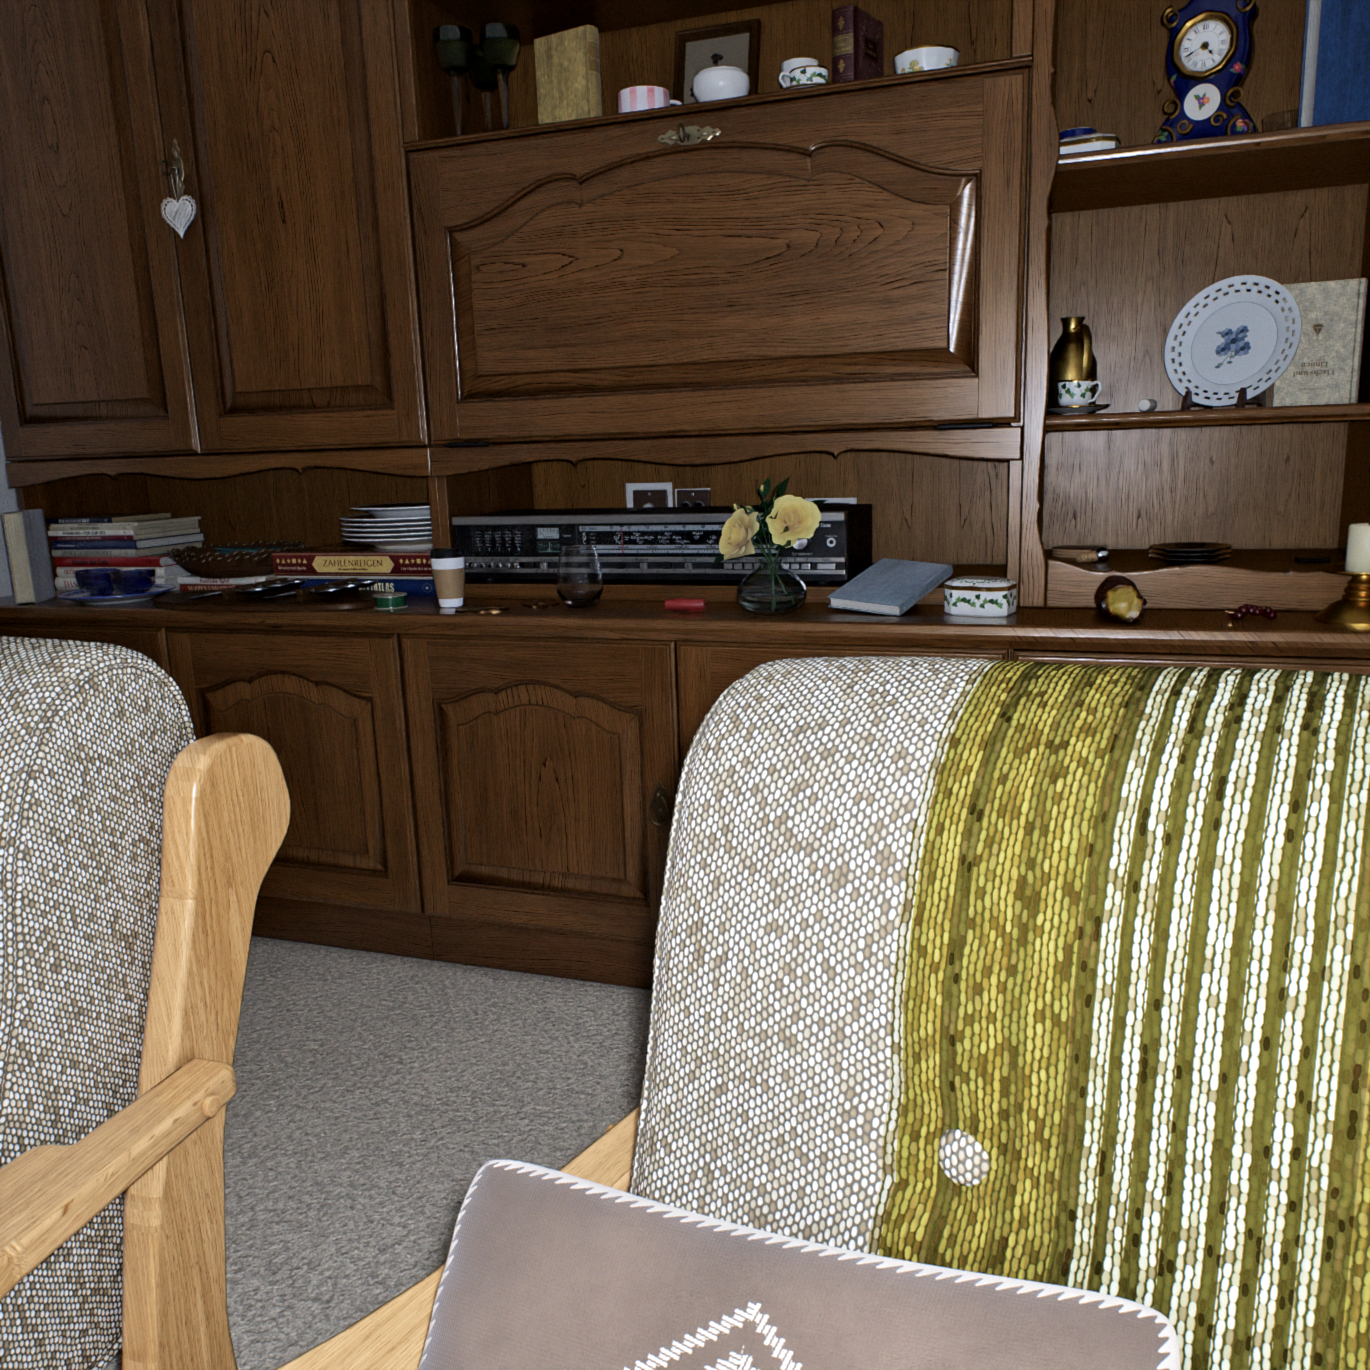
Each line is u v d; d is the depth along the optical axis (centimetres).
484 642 205.7
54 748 81.8
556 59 212.2
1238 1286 48.1
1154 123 201.4
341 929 234.6
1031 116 173.4
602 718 201.7
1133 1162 50.5
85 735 84.3
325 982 220.7
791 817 61.2
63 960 82.7
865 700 63.3
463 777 213.4
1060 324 213.2
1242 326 184.1
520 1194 56.9
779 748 63.3
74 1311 84.9
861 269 186.0
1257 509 208.7
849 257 186.3
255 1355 129.6
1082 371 196.8
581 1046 193.8
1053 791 54.3
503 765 209.9
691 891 64.1
